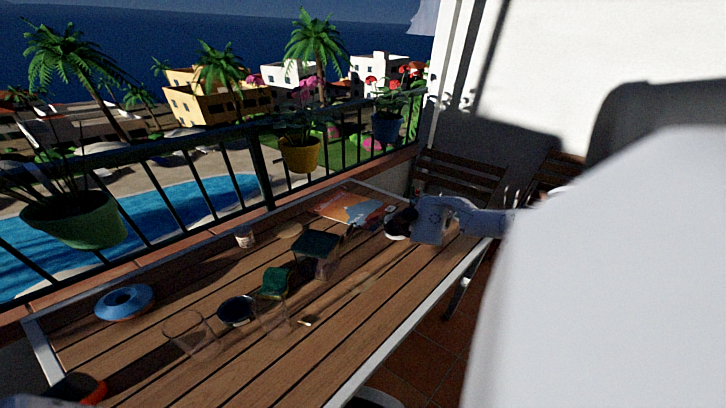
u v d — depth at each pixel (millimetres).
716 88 160
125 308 659
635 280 64
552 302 74
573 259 81
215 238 952
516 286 87
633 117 167
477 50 1532
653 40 1157
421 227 596
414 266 880
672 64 1162
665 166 88
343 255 915
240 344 646
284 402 551
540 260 90
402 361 1290
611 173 103
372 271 855
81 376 312
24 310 801
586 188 106
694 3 1051
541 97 1480
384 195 1234
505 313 83
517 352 68
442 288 811
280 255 906
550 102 1469
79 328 663
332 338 668
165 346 635
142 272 817
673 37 1123
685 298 55
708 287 54
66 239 646
